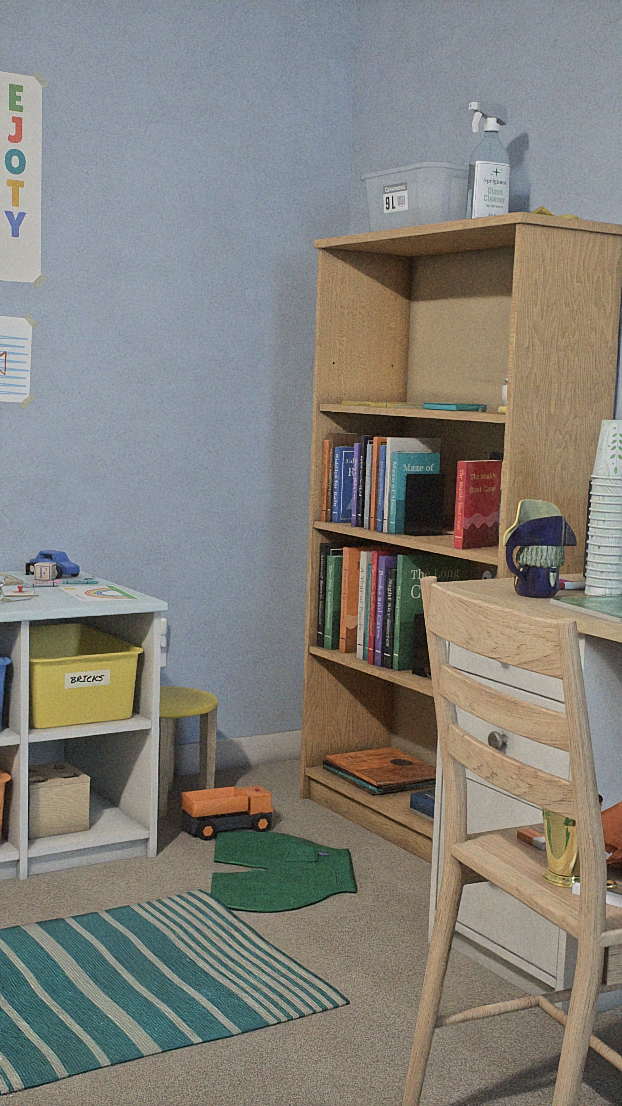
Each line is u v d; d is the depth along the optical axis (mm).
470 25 3378
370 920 2829
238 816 3336
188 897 2896
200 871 3076
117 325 3543
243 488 3814
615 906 1756
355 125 3833
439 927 1996
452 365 3460
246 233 3711
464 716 2596
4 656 2980
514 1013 2430
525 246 2791
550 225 2810
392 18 3660
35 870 3020
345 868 3095
